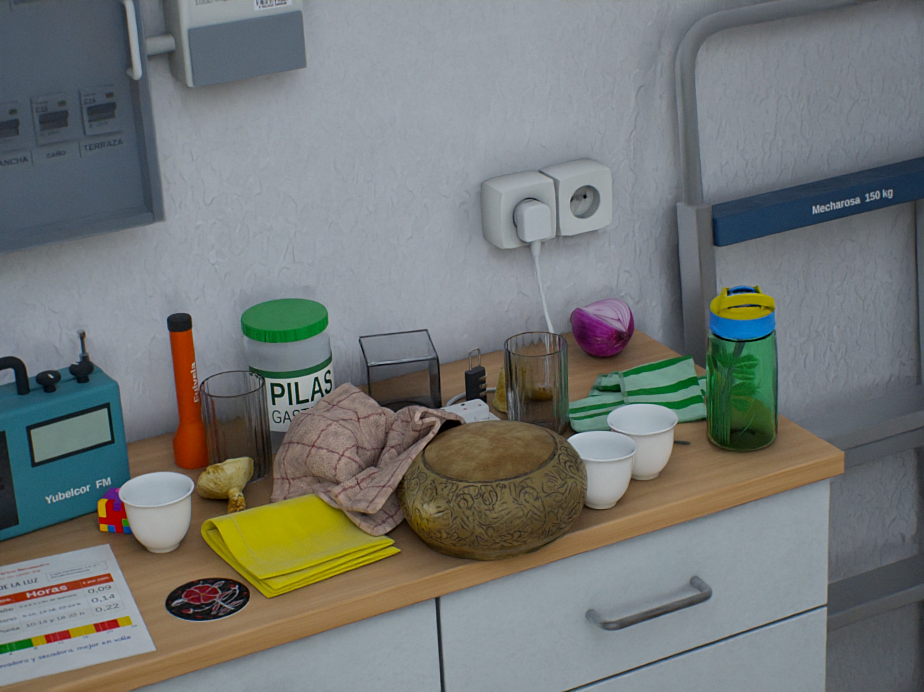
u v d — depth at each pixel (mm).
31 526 1928
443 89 2154
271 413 2046
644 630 1974
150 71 1994
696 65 2298
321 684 1813
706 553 1980
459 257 2232
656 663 1999
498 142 2208
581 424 2083
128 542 1904
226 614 1768
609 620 1914
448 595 1848
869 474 2636
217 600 1790
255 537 1864
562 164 2248
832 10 2363
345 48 2085
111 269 2042
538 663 1924
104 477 1957
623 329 2230
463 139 2186
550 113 2227
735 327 1963
